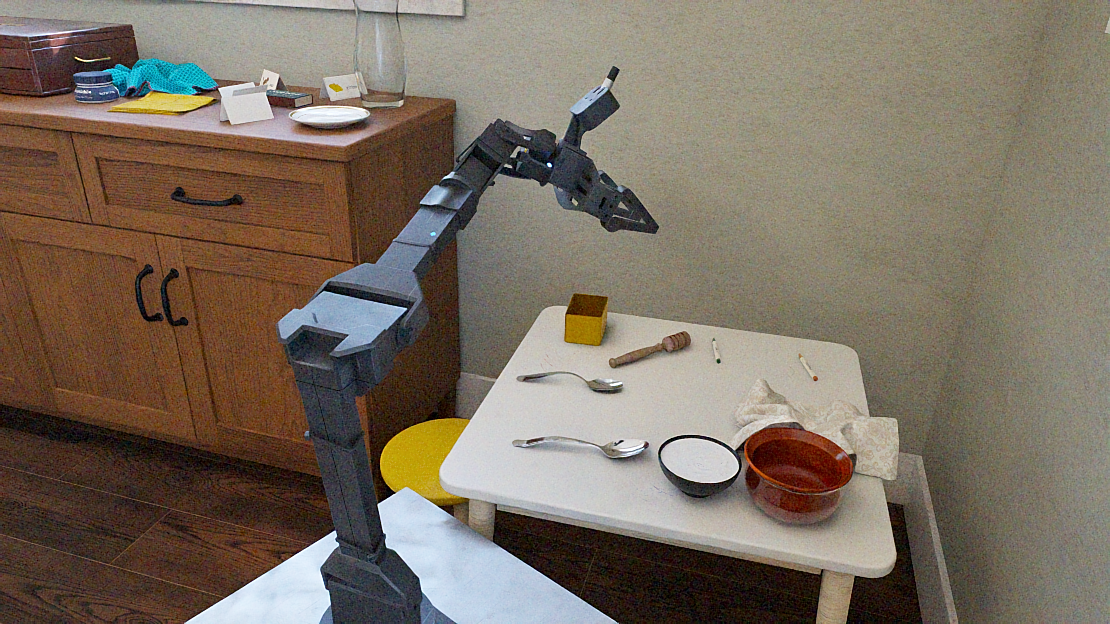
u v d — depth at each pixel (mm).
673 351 1445
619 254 1804
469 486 1073
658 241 1763
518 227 1852
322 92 1706
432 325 1832
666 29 1573
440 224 764
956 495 1470
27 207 1627
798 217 1649
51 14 1995
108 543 1654
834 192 1606
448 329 1932
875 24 1461
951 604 1383
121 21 1942
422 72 1764
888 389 1746
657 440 1184
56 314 1747
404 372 1720
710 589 1580
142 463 1905
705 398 1298
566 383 1330
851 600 1563
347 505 717
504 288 1932
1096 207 1040
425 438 1552
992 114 1465
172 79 1747
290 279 1500
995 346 1375
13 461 1899
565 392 1303
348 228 1412
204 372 1673
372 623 796
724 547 998
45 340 1793
